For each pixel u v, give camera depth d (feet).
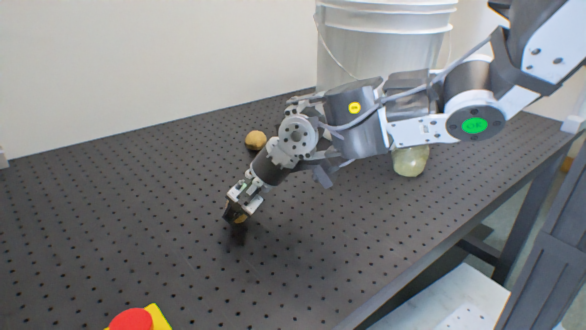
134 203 2.163
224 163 2.608
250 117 3.360
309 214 2.124
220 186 2.349
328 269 1.755
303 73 4.046
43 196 2.195
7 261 1.743
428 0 2.319
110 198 2.199
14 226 1.955
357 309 1.570
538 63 1.082
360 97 1.447
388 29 2.381
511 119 3.518
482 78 1.282
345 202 2.240
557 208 1.556
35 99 2.517
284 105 3.657
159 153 2.706
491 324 2.458
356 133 1.507
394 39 2.412
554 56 1.055
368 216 2.126
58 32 2.450
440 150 2.898
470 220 2.158
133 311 1.213
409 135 1.412
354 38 2.480
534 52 1.050
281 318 1.511
